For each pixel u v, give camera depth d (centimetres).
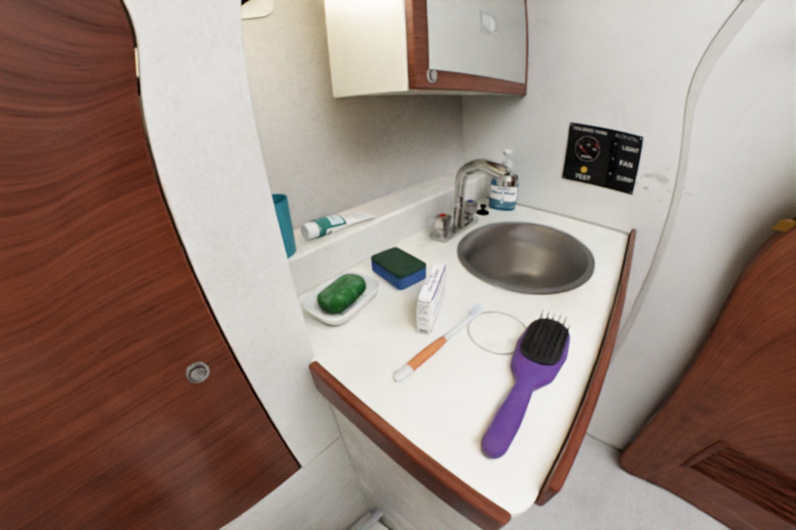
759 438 45.1
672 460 62.8
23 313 12.5
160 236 20.1
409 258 53.1
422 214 69.0
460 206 65.7
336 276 50.8
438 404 31.4
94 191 15.0
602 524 65.9
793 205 35.1
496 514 19.5
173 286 22.1
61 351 15.0
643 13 37.2
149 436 23.3
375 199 70.0
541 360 32.8
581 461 89.2
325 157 64.1
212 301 25.3
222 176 22.4
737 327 41.5
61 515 17.0
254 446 35.0
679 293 59.0
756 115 33.9
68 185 13.1
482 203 86.0
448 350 38.1
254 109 51.7
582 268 56.8
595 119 59.0
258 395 33.2
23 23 9.8
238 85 20.4
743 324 40.5
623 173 59.6
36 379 13.7
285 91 54.1
